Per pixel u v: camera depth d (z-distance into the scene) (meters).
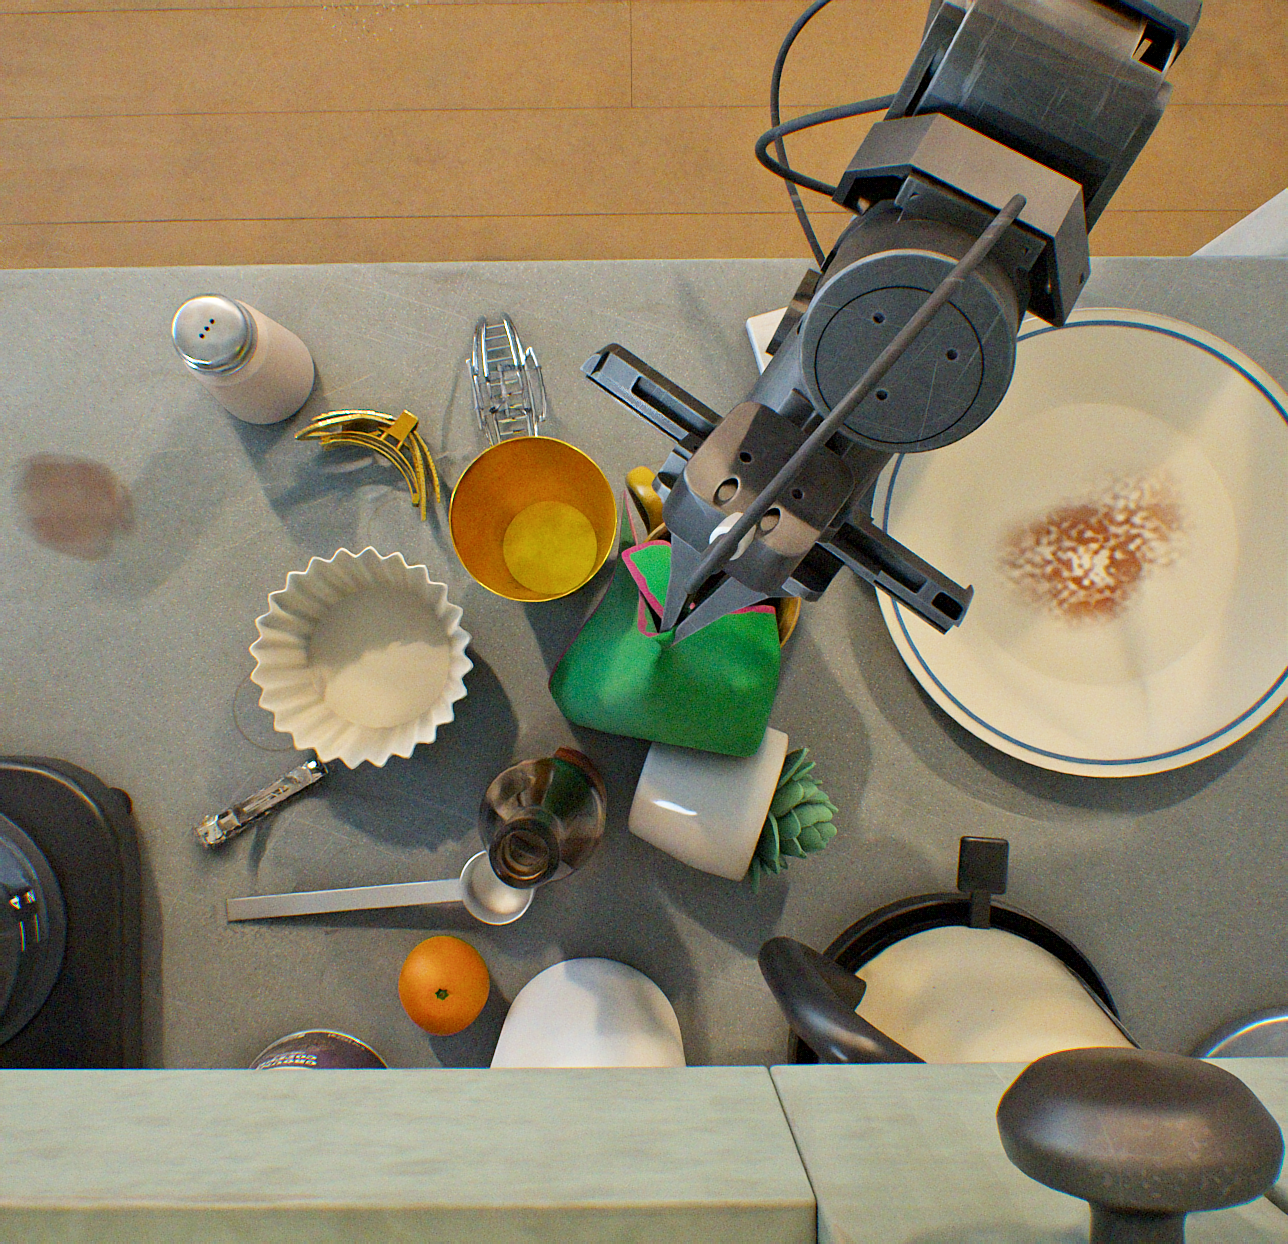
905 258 0.370
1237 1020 0.734
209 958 0.741
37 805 0.702
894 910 0.722
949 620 0.501
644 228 1.680
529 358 0.752
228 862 0.743
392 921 0.741
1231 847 0.742
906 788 0.744
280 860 0.743
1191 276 0.754
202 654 0.747
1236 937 0.741
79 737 0.745
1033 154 0.404
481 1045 0.739
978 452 0.743
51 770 0.705
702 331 0.753
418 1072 0.274
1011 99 0.394
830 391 0.395
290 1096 0.259
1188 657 0.739
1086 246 0.416
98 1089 0.263
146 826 0.743
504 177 1.683
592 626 0.698
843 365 0.390
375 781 0.744
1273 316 0.753
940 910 0.722
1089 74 0.386
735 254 1.679
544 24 1.690
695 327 0.753
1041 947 0.702
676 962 0.740
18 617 0.748
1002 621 0.741
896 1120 0.242
